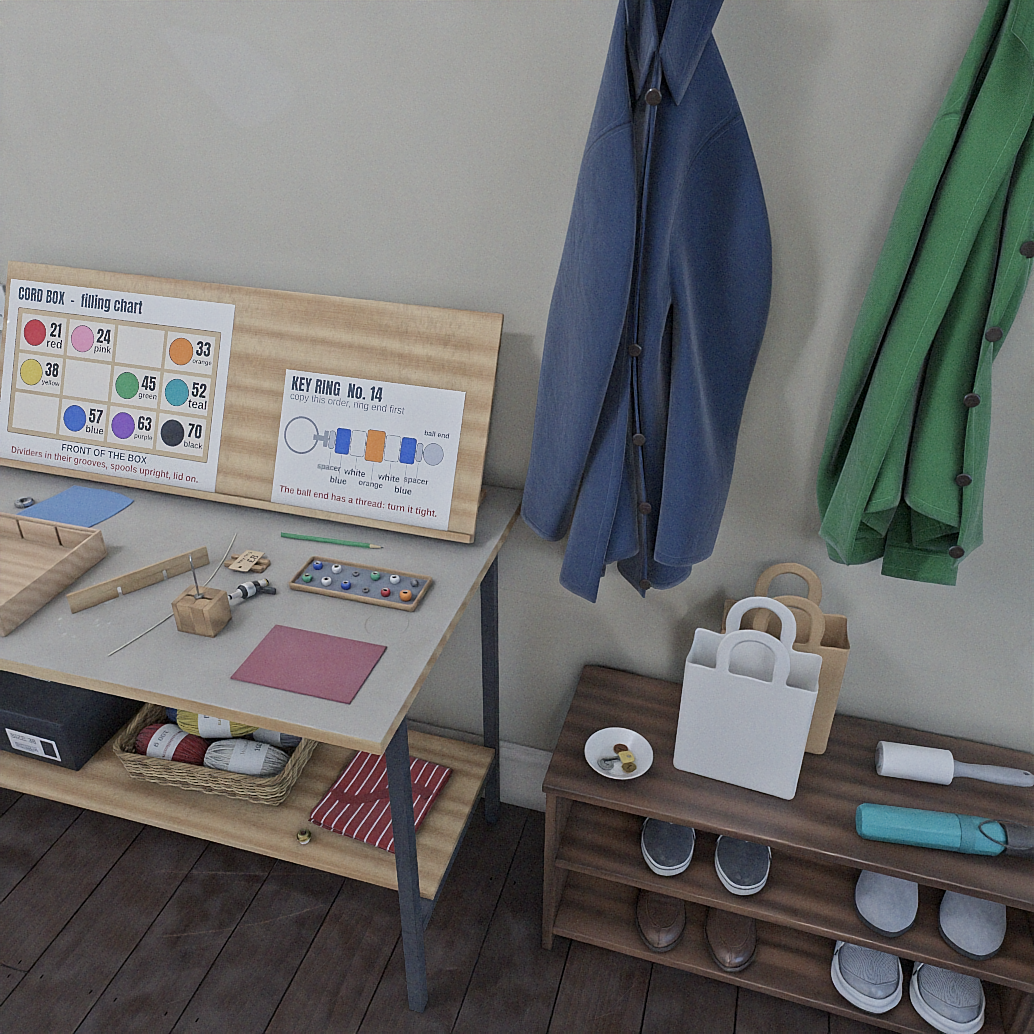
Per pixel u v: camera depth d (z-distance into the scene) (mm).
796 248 1218
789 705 1305
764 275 1181
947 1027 1438
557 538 1390
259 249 1451
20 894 1740
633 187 1085
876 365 1137
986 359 1086
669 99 1064
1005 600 1385
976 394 1072
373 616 1227
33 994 1576
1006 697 1468
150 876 1770
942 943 1396
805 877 1490
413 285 1404
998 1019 1484
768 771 1379
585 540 1311
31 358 1543
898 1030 1477
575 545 1328
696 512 1261
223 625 1205
